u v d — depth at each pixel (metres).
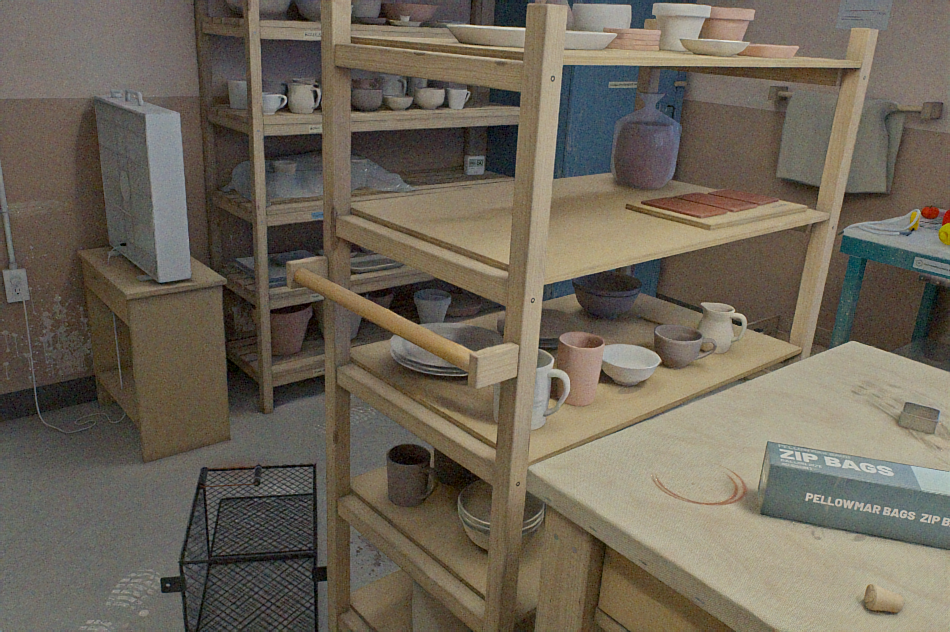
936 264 2.528
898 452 1.220
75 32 2.695
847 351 1.606
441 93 3.224
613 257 1.270
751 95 3.760
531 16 1.026
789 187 3.694
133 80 2.852
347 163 1.469
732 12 1.631
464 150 3.849
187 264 2.583
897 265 2.622
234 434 2.911
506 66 1.081
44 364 2.954
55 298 2.907
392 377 1.525
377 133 3.534
